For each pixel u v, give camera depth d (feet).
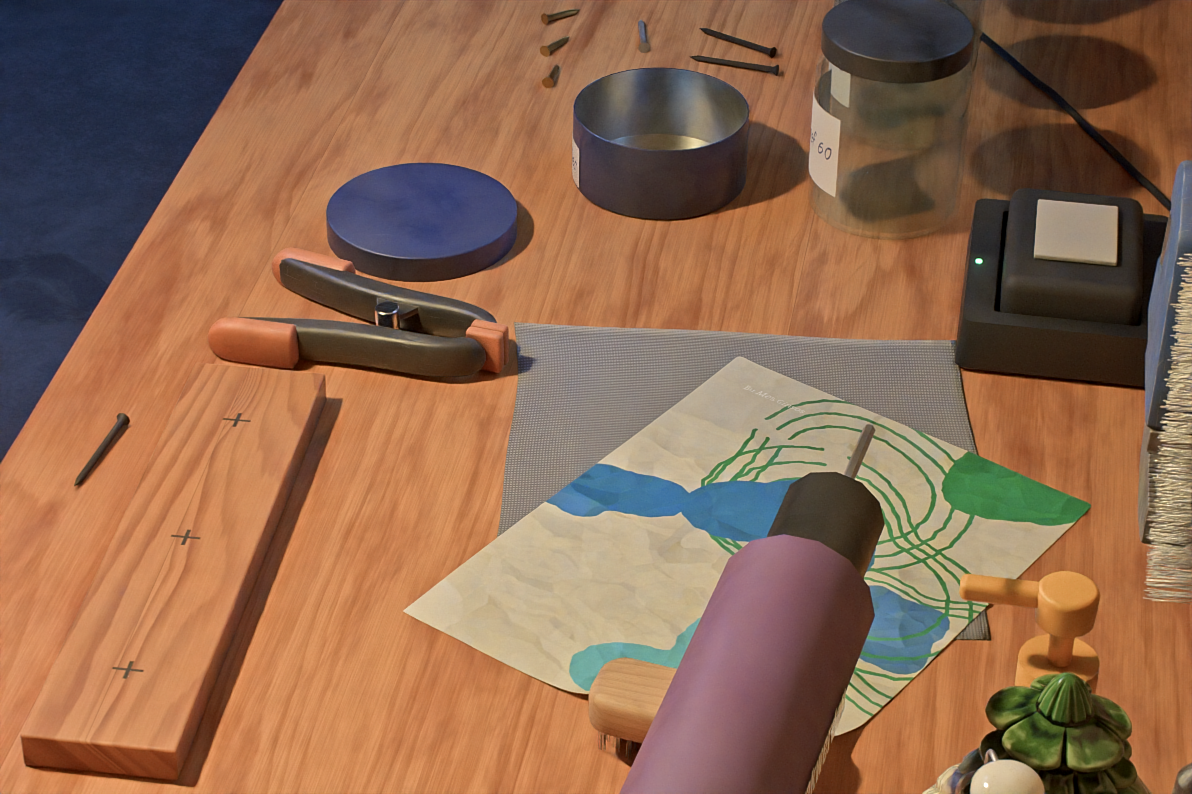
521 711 4.097
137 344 4.909
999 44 5.928
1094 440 4.699
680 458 4.633
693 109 5.517
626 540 4.441
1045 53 5.896
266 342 4.815
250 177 5.410
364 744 4.031
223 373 4.729
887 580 4.362
